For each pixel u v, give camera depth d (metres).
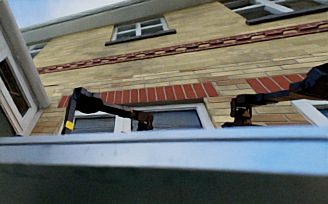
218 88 1.690
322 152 0.182
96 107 0.818
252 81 1.644
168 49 2.470
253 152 0.199
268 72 1.678
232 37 2.291
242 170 0.189
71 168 0.264
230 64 1.912
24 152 0.310
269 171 0.182
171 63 2.236
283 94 0.647
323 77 0.527
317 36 1.888
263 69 1.727
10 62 1.873
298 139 0.197
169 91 1.844
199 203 0.287
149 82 2.059
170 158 0.221
